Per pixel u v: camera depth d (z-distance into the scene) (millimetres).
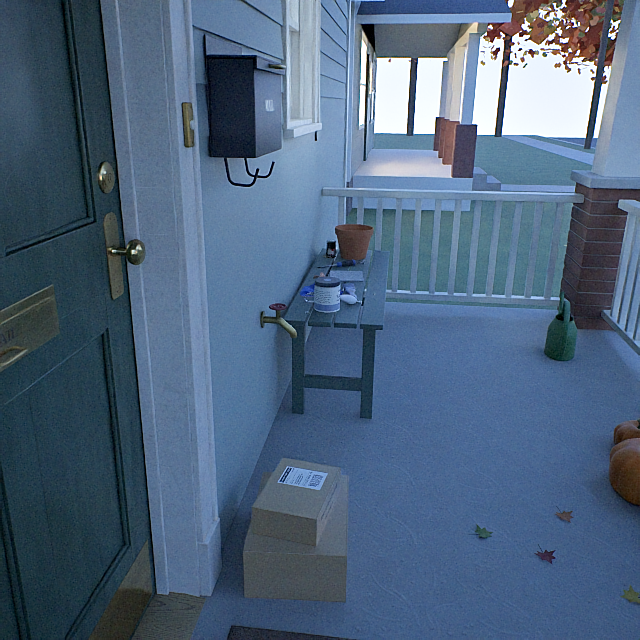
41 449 1082
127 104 1243
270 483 1729
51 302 1059
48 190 1062
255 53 1922
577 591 1681
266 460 2268
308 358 3182
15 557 1009
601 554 1820
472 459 2292
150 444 1491
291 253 2736
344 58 4723
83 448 1231
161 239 1329
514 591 1676
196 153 1350
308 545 1615
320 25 3182
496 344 3401
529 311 3955
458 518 1965
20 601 1030
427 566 1760
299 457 2290
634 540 1882
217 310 1618
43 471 1092
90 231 1186
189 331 1399
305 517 1592
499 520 1959
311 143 3233
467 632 1545
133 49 1209
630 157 3363
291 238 2747
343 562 1588
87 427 1242
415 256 3786
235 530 1897
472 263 3756
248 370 2023
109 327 1286
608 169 3395
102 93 1208
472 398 2769
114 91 1229
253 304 2036
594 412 2659
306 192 3081
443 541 1861
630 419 2605
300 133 2611
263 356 2237
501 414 2629
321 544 1619
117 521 1408
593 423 2567
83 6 1125
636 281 3137
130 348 1395
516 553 1817
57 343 1090
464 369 3073
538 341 3452
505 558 1796
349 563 1767
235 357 1842
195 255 1402
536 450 2359
